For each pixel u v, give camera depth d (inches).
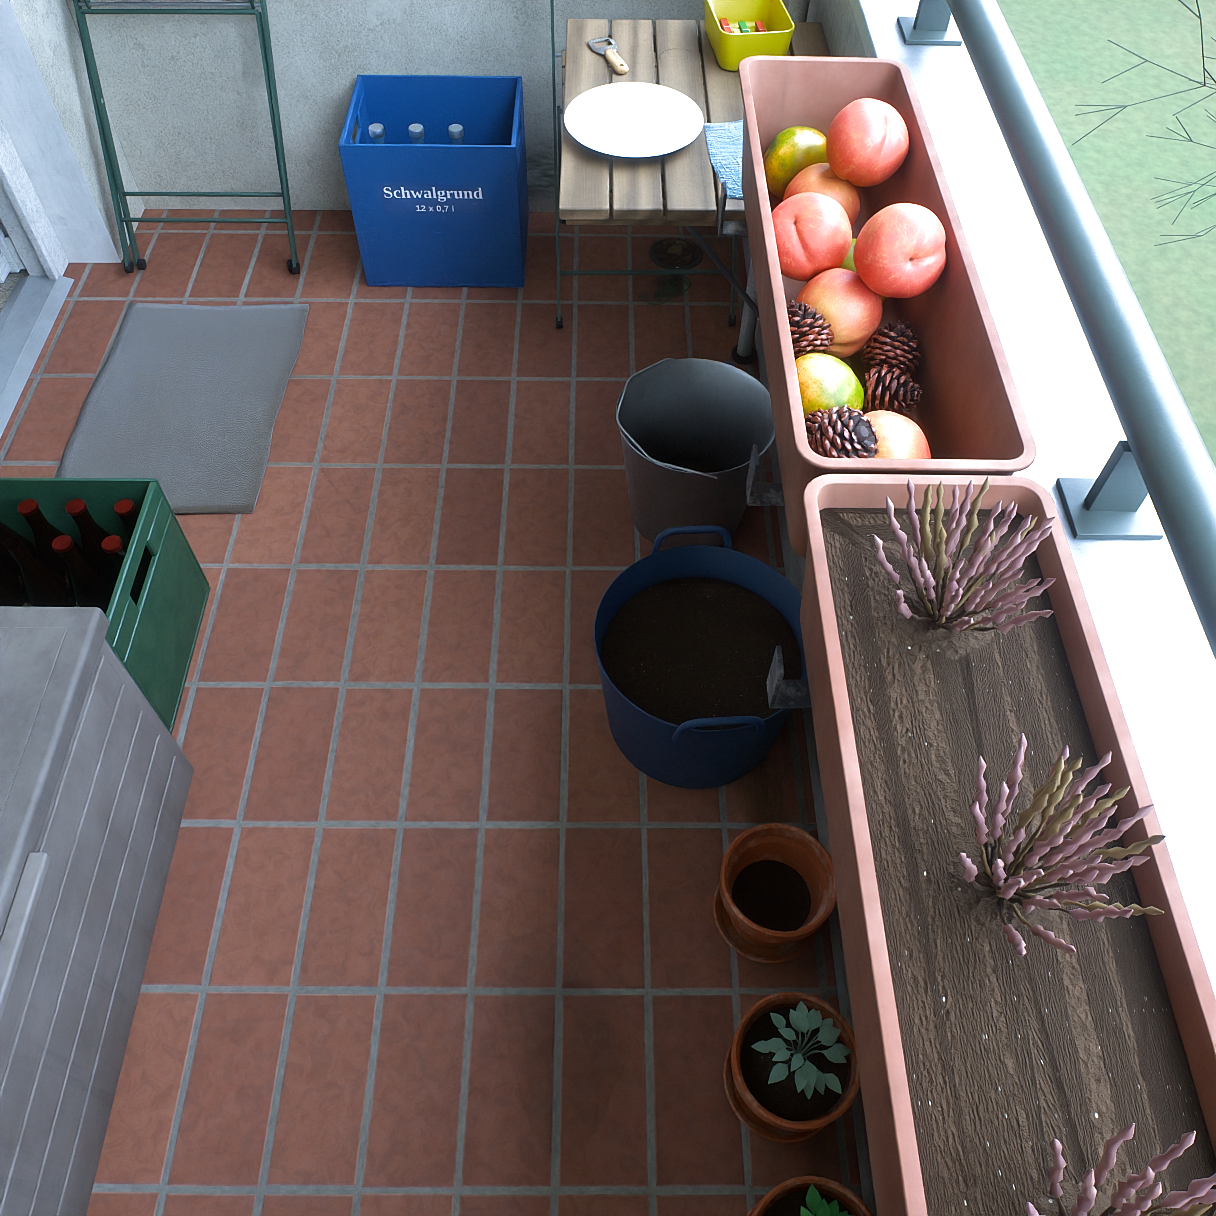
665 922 59.85
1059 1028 22.17
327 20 84.51
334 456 80.47
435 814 63.47
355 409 83.47
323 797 63.99
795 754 66.24
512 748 66.16
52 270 90.89
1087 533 31.66
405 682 68.84
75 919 48.77
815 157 44.47
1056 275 39.34
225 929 59.16
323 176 96.07
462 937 59.15
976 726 26.42
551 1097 54.36
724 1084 53.97
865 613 28.43
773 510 78.02
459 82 87.95
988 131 45.11
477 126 91.20
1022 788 25.47
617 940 59.21
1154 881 23.36
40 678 48.01
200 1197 51.36
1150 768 27.33
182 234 96.45
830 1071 50.65
